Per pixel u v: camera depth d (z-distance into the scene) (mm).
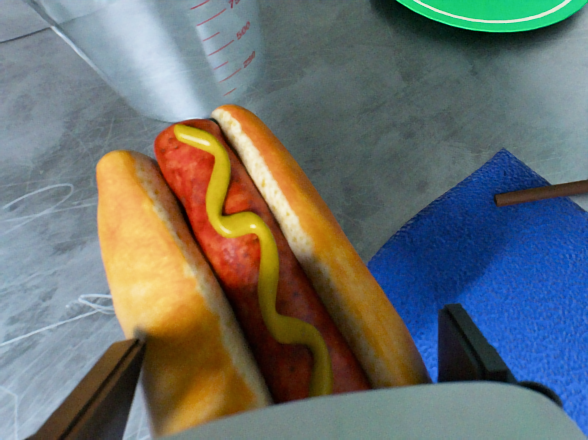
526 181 320
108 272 153
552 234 300
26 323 258
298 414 85
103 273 269
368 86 357
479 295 275
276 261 147
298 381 135
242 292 146
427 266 281
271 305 139
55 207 288
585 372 259
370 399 89
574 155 337
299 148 321
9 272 270
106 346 251
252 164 170
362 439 80
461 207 305
